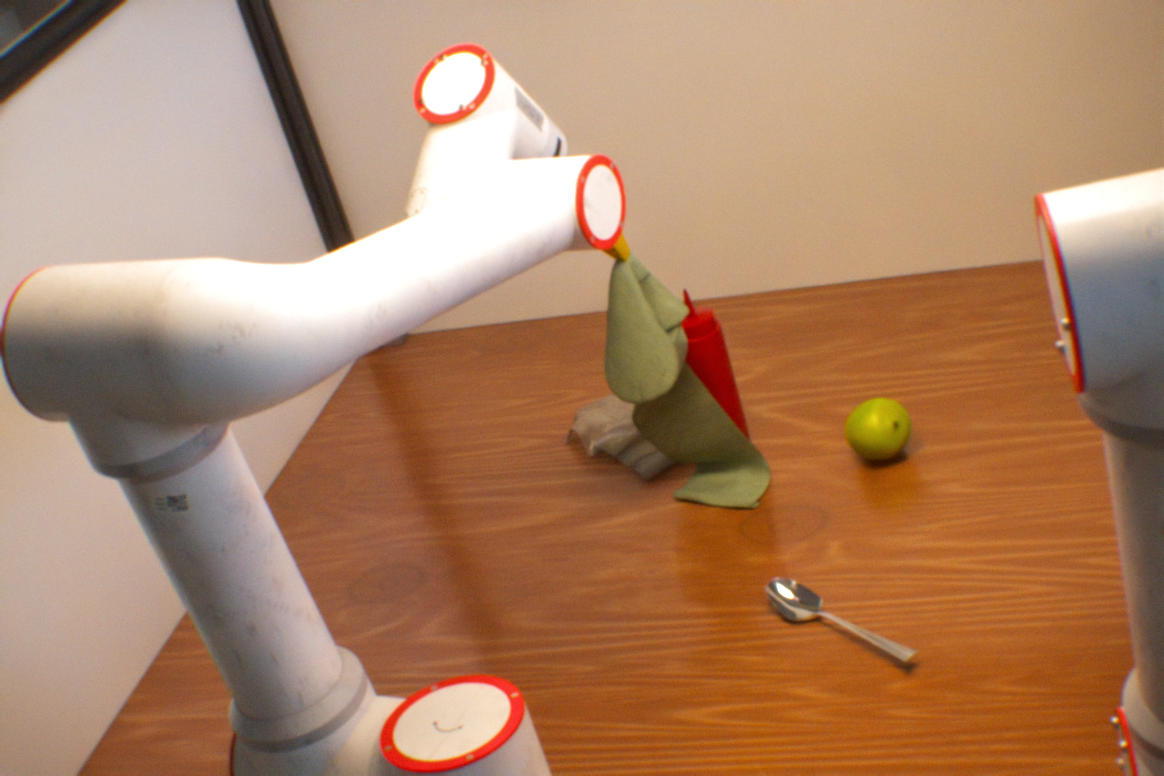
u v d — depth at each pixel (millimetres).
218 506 1468
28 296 1411
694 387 2096
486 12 2423
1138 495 1176
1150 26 2221
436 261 1469
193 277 1348
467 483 2316
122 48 2214
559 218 1616
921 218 2426
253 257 2451
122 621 2113
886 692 1784
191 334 1331
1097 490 1965
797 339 2405
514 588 2097
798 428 2224
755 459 2144
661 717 1841
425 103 1739
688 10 2356
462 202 1548
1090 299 1071
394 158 2566
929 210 2417
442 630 2064
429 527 2252
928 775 1673
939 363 2265
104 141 2166
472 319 2671
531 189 1604
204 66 2381
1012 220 2396
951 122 2348
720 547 2060
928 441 2129
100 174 2153
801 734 1766
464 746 1524
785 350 2389
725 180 2465
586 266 2582
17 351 1403
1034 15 2251
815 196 2446
